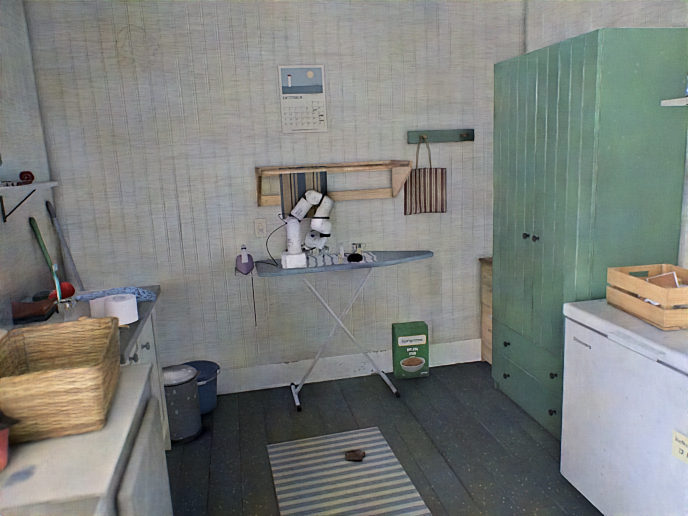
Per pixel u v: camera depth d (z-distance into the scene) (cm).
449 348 388.2
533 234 283.6
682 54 231.2
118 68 312.3
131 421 133.7
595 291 243.8
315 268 315.2
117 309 210.9
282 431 307.1
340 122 344.2
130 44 311.3
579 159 240.9
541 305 281.8
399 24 340.7
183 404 296.1
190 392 298.7
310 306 362.3
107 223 326.4
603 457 217.4
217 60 322.5
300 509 238.1
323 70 335.6
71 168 316.7
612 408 209.4
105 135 317.3
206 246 341.0
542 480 251.8
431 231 370.5
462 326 388.6
